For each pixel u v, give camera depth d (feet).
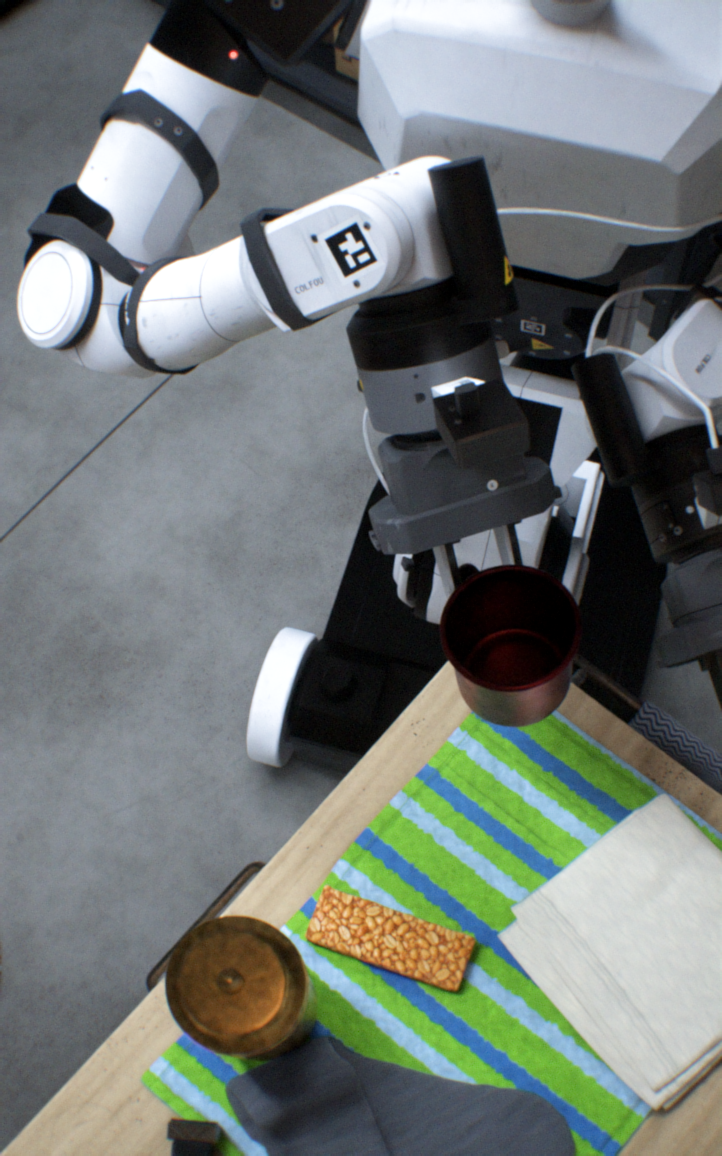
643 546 6.007
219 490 6.843
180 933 5.856
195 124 2.728
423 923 2.973
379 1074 2.842
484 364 2.484
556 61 2.415
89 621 6.546
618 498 6.119
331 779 6.155
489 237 2.341
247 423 7.015
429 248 2.374
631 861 3.011
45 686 6.402
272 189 7.742
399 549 2.636
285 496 6.814
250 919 2.568
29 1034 5.659
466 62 2.463
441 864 3.079
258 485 6.848
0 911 5.915
